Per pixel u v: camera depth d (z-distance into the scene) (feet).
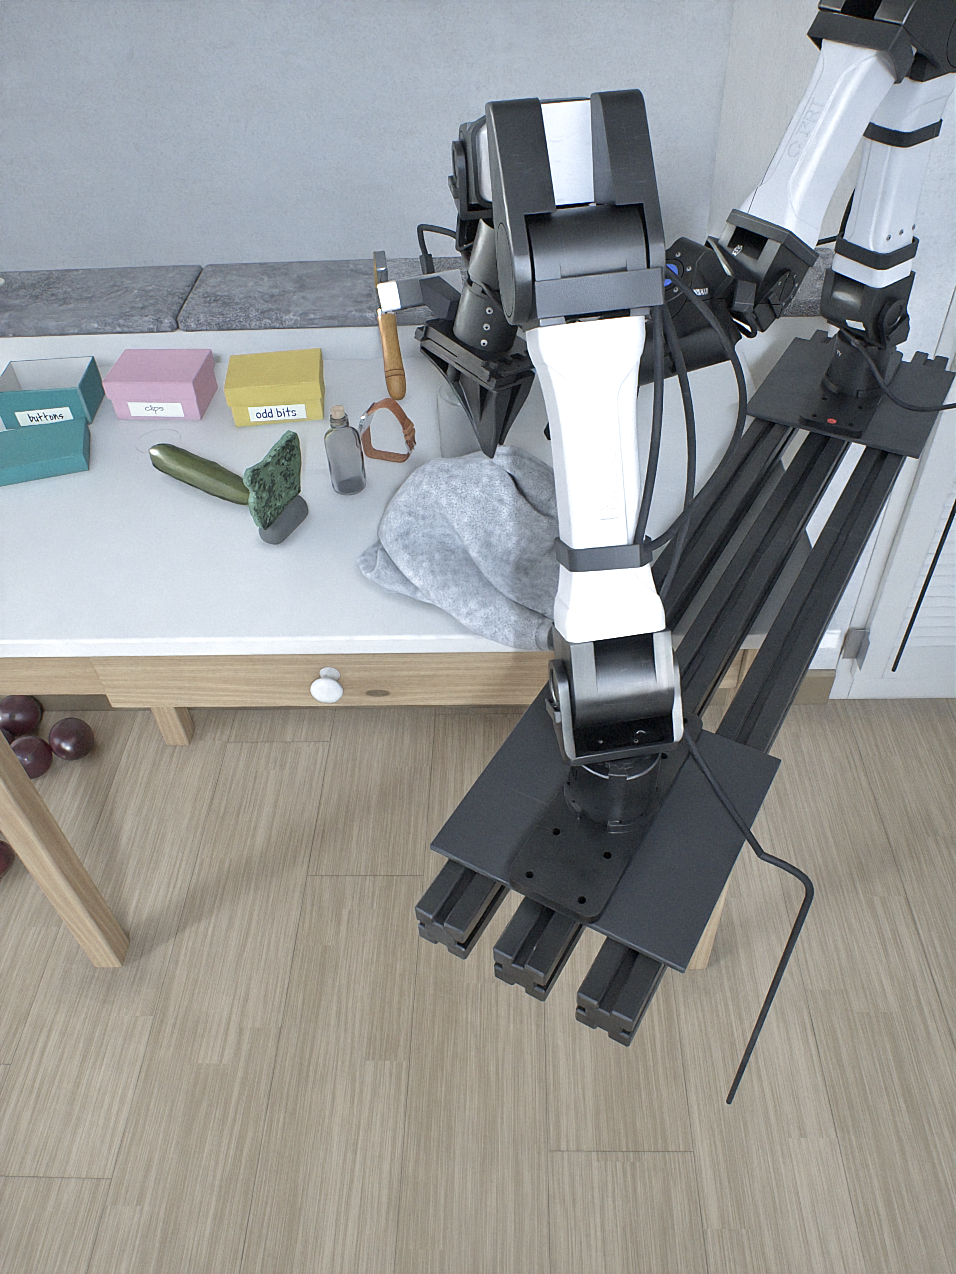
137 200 7.395
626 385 1.879
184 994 4.716
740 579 2.956
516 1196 4.024
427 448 3.734
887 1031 4.460
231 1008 4.657
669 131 6.976
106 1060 4.494
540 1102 4.294
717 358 2.914
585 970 4.734
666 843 2.244
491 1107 4.286
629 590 1.978
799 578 2.918
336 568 3.236
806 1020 4.513
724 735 2.493
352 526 3.398
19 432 3.786
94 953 4.722
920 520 4.863
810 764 5.584
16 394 3.842
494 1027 4.546
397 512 3.066
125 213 7.467
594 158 1.893
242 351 4.352
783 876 5.066
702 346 2.887
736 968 4.711
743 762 2.404
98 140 7.088
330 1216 3.993
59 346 4.349
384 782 5.604
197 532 3.406
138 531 3.424
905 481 4.780
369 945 4.871
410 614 3.061
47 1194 4.086
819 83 2.670
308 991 4.707
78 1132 4.265
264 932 4.943
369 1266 3.858
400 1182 4.078
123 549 3.353
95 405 4.007
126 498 3.571
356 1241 3.924
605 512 1.931
